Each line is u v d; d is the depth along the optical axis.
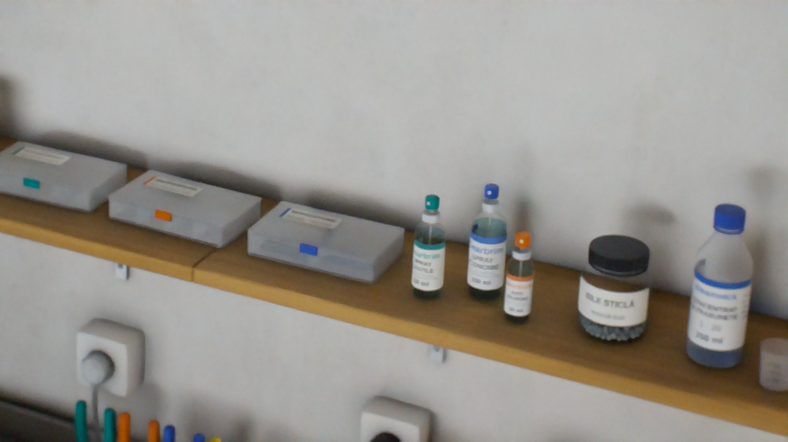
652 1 2.003
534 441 2.221
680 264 2.073
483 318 2.001
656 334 1.983
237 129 2.287
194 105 2.306
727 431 2.104
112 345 2.409
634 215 2.081
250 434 2.409
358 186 2.232
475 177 2.158
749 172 2.007
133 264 2.129
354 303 2.022
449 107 2.148
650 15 2.008
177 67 2.302
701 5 1.979
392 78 2.171
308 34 2.205
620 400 2.154
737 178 2.015
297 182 2.270
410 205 2.207
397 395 2.290
